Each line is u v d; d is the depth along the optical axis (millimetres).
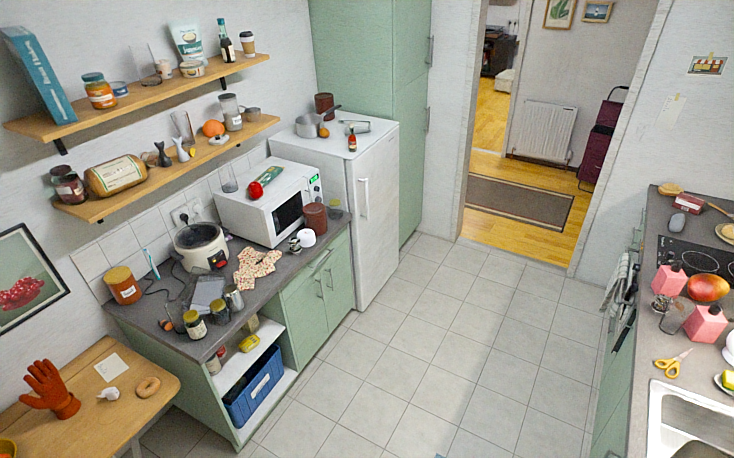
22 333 1623
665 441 1491
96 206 1548
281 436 2277
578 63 3928
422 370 2588
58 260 1659
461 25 2611
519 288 3130
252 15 2153
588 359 2621
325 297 2479
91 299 1824
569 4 3706
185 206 2076
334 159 2269
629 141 2502
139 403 1650
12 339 1599
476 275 3254
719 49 2083
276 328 2187
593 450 1991
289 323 2206
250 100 2306
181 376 1926
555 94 4175
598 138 3857
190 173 2093
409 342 2760
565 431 2262
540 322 2866
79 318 1801
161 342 1718
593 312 2925
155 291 1914
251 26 2167
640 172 2566
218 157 2222
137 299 1873
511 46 6697
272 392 2340
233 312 1810
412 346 2734
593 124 4154
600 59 3825
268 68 2356
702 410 1435
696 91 2216
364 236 2597
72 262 1709
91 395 1684
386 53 2413
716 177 2386
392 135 2543
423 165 3300
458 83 2823
